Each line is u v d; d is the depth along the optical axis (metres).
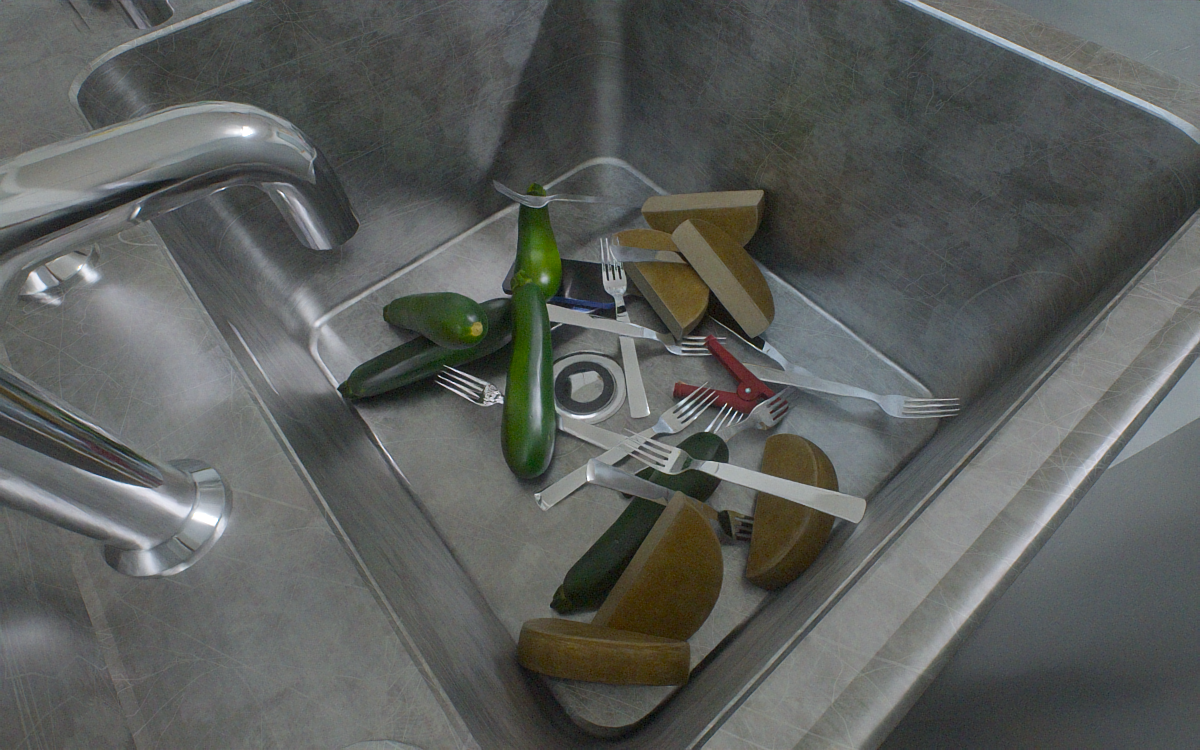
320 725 0.199
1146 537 0.480
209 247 0.499
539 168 0.746
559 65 0.669
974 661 0.568
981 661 0.554
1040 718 0.388
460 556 0.529
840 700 0.197
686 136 0.669
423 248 0.706
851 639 0.207
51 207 0.137
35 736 0.166
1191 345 0.261
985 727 0.441
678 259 0.623
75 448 0.179
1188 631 0.335
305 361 0.556
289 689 0.205
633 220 0.735
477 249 0.719
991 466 0.238
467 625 0.344
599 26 0.656
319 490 0.247
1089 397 0.252
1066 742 0.344
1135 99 0.353
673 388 0.610
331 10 0.489
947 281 0.515
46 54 0.429
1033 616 0.539
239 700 0.204
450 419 0.601
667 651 0.390
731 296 0.614
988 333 0.510
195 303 0.297
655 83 0.660
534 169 0.742
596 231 0.728
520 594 0.511
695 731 0.209
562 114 0.716
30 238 0.138
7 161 0.136
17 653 0.179
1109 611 0.430
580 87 0.707
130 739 0.197
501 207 0.746
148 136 0.145
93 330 0.289
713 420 0.576
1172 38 1.897
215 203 0.519
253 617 0.218
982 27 0.395
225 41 0.456
